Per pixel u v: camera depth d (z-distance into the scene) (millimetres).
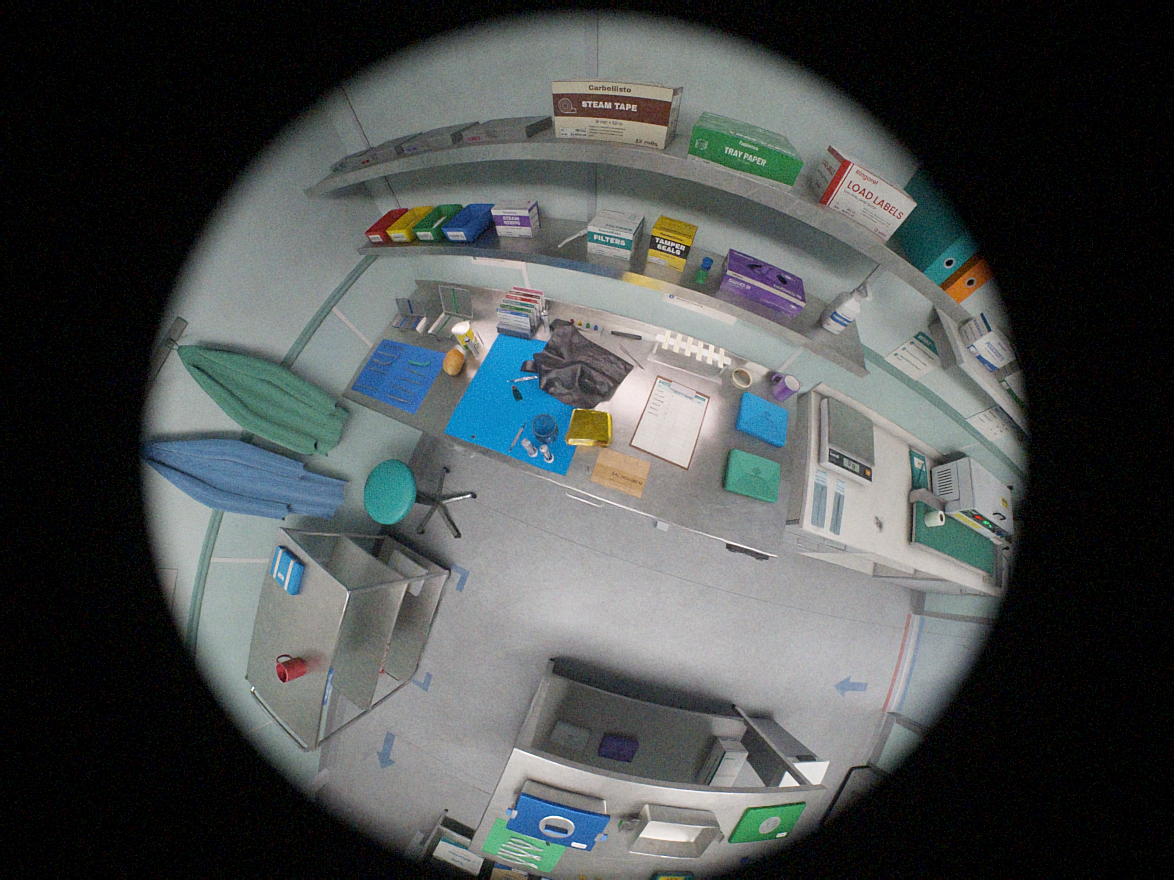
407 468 1224
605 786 583
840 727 1137
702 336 1067
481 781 1145
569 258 684
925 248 247
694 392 979
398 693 1344
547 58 302
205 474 484
